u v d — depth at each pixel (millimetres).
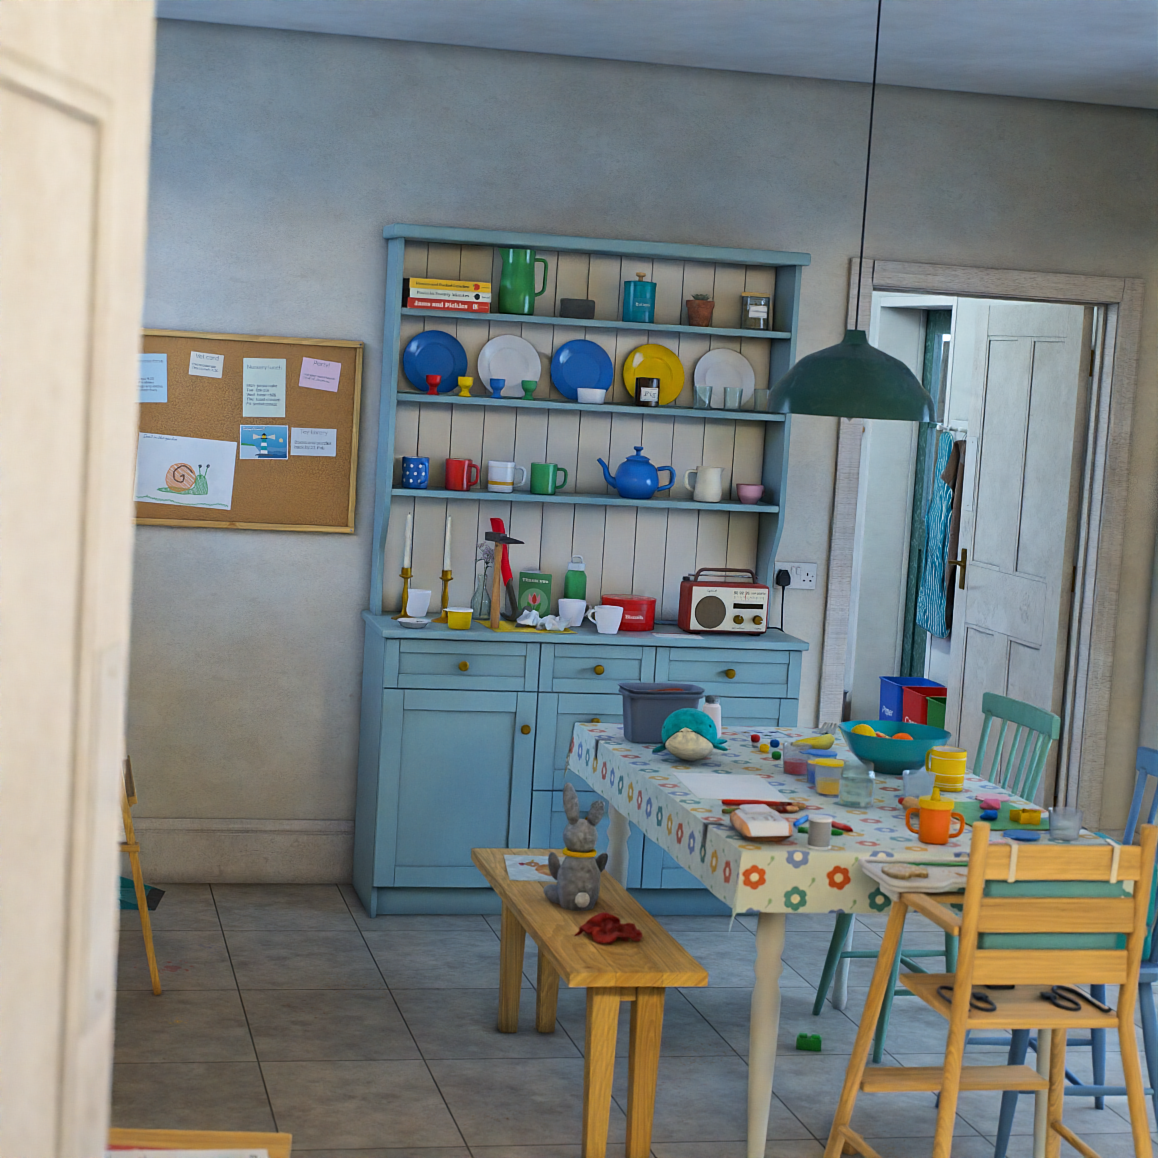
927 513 9607
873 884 4651
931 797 4766
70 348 1517
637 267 7238
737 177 7316
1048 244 7580
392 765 6790
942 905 4692
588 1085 4845
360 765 7170
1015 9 5724
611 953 4895
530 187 7169
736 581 7428
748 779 5370
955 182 7483
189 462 7012
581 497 7081
